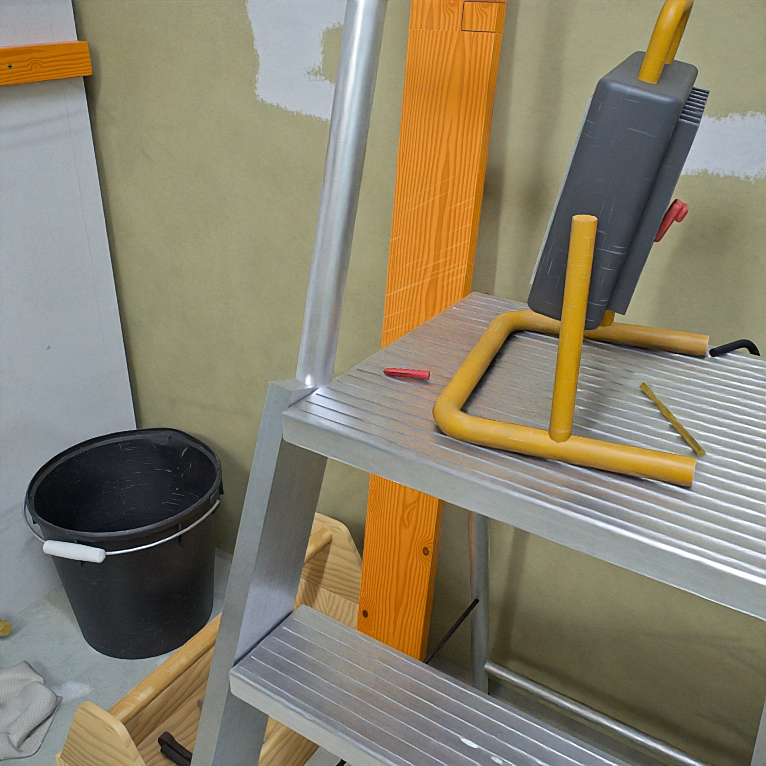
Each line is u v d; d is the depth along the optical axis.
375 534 1.019
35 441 1.276
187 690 1.160
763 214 0.766
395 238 0.896
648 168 0.380
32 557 1.330
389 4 0.896
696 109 0.415
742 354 0.571
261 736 0.618
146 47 1.119
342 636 0.571
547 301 0.425
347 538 1.169
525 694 1.186
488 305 0.654
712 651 0.980
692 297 0.833
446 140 0.834
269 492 0.519
